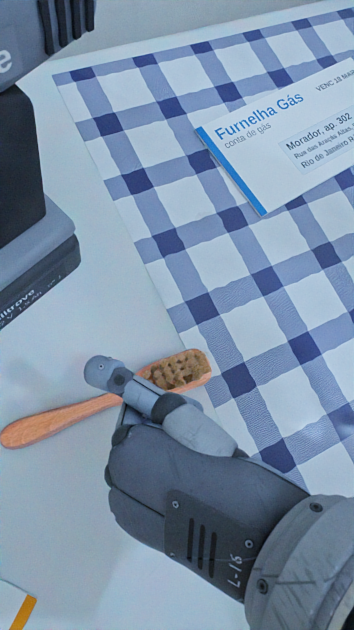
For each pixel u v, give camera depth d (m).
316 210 0.382
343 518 0.123
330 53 0.446
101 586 0.268
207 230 0.358
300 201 0.382
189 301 0.336
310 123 0.407
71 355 0.309
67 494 0.281
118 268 0.336
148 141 0.376
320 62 0.440
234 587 0.142
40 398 0.297
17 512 0.273
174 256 0.346
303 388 0.328
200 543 0.149
